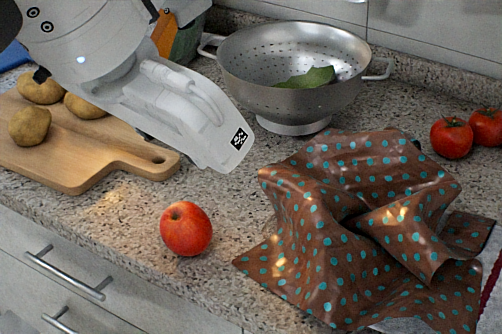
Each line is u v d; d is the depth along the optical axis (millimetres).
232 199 1056
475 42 1211
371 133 994
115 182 1097
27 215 1074
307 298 847
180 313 1037
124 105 565
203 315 1005
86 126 1194
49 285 1238
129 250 974
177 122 506
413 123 1205
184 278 929
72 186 1064
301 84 1261
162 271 940
